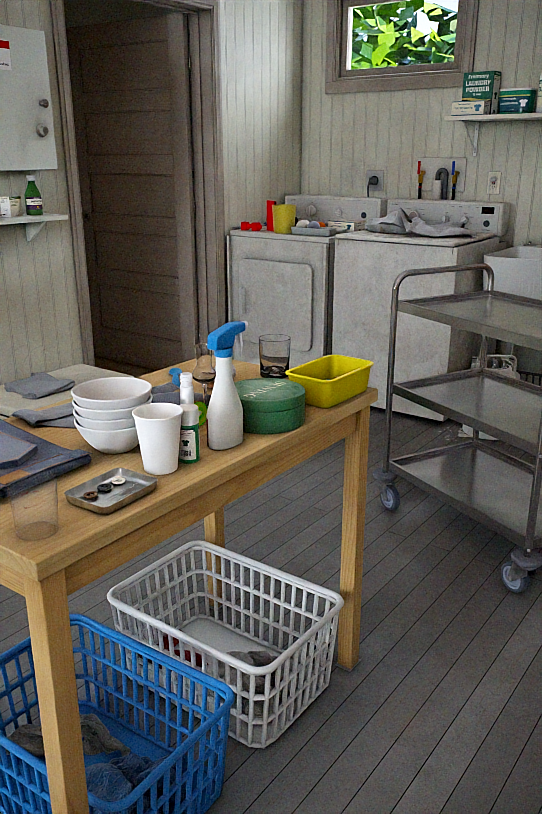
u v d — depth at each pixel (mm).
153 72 4153
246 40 4143
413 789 1648
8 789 1541
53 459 1306
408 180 4392
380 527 2789
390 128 4372
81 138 4603
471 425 2438
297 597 2350
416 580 2445
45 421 1549
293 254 4075
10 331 3275
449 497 2596
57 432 1511
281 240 4098
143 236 4540
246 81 4209
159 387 1728
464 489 2686
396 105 4313
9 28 2798
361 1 4297
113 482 1266
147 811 1400
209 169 4149
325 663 1903
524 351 4254
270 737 1774
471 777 1680
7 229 3165
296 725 1828
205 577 2203
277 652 2085
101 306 4935
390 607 2300
